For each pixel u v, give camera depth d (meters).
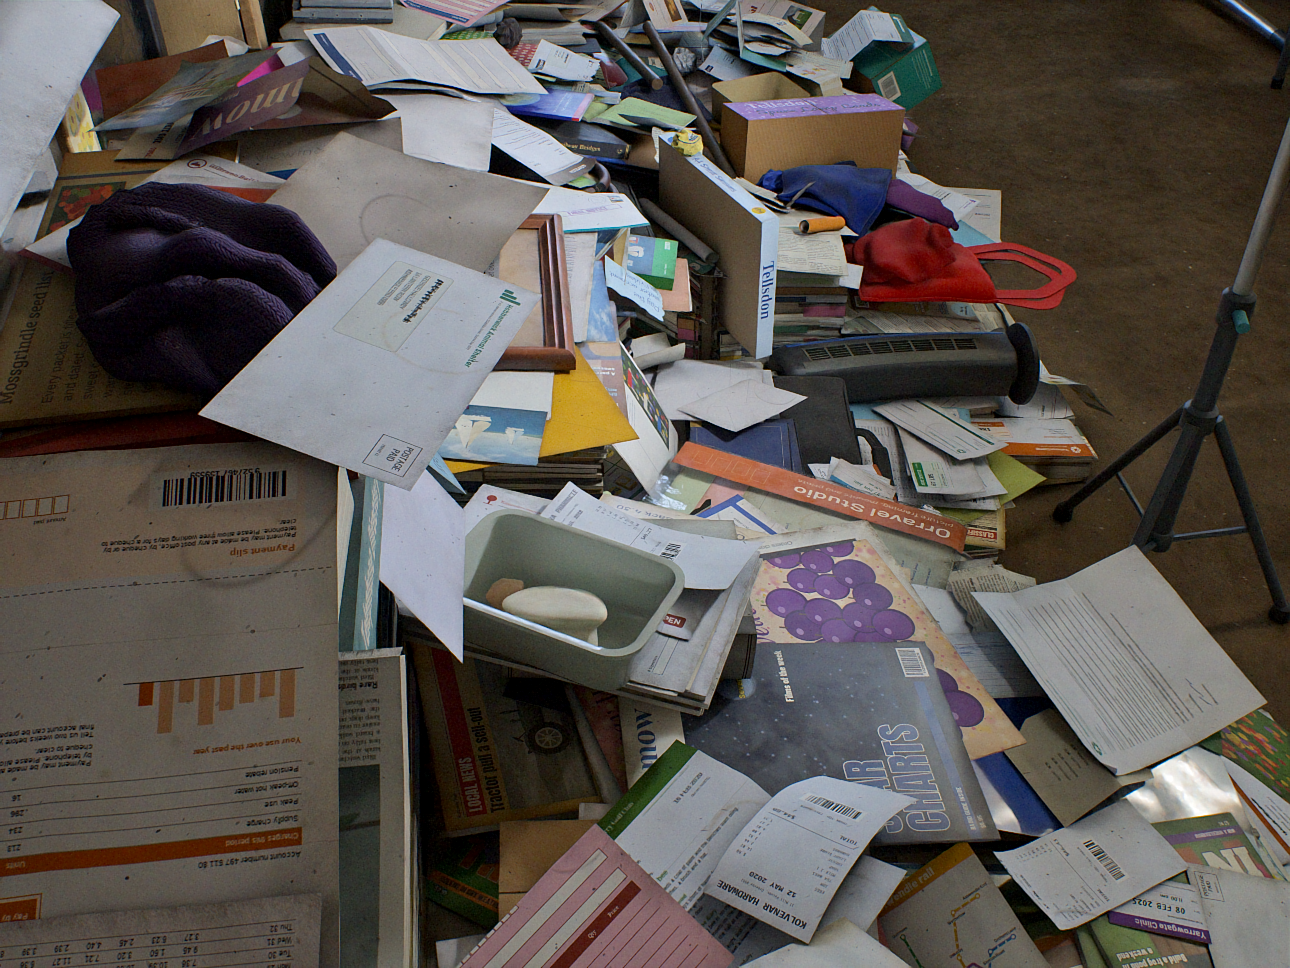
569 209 1.693
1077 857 1.105
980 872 1.043
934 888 1.054
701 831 0.898
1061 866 1.095
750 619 1.048
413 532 0.882
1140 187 2.887
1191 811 1.202
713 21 2.675
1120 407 2.248
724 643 0.983
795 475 1.662
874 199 2.127
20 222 0.942
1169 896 1.096
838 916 0.850
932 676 1.095
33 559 0.589
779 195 2.106
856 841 0.876
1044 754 1.160
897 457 1.941
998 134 3.114
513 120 1.964
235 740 0.557
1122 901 1.078
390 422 0.638
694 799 0.922
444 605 0.883
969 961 1.012
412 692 0.997
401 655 0.613
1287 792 1.289
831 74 2.649
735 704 1.047
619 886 0.788
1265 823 1.457
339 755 0.588
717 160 2.313
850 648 1.112
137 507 0.601
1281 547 1.964
